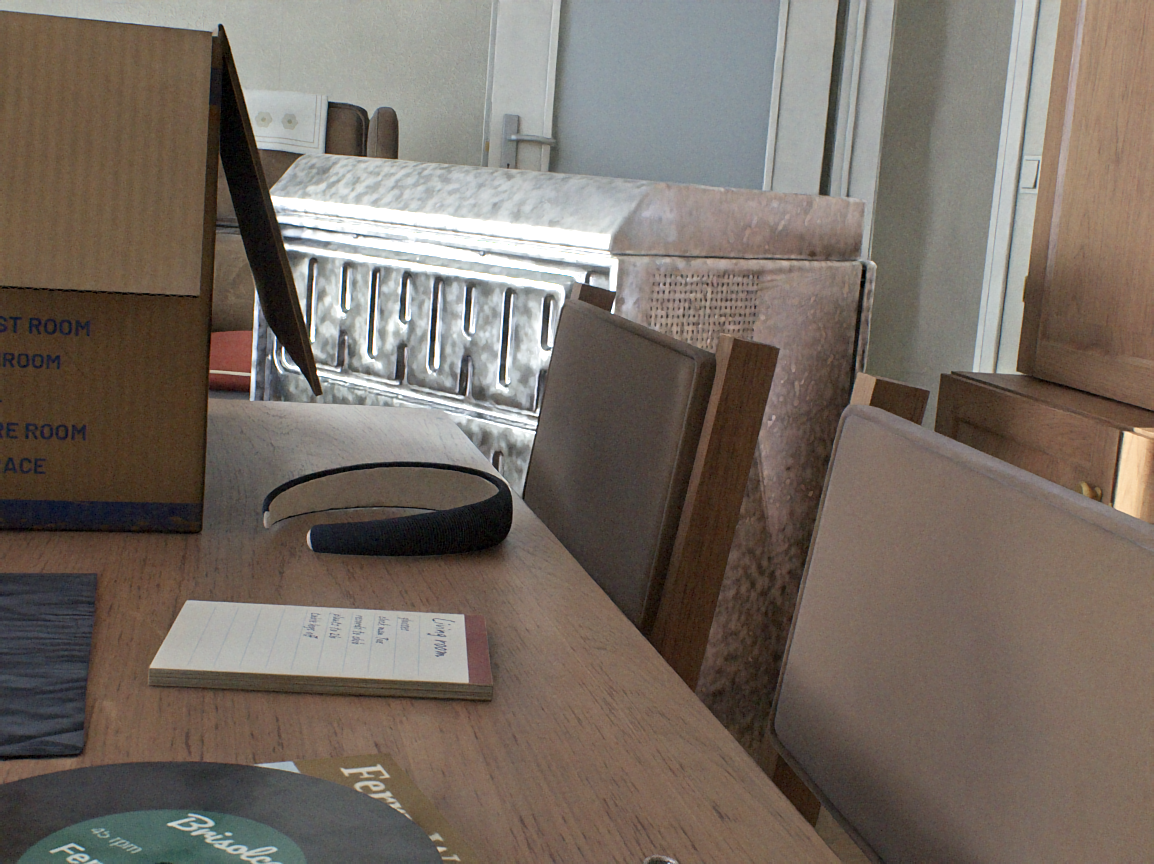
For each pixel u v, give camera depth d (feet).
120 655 2.337
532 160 14.111
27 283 2.694
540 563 3.085
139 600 2.620
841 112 14.688
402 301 7.365
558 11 13.919
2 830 1.653
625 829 1.866
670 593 3.306
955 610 2.211
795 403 7.522
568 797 1.947
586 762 2.067
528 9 13.884
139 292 2.741
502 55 13.905
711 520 3.293
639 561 3.421
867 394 2.756
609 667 2.472
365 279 7.519
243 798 1.784
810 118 14.557
